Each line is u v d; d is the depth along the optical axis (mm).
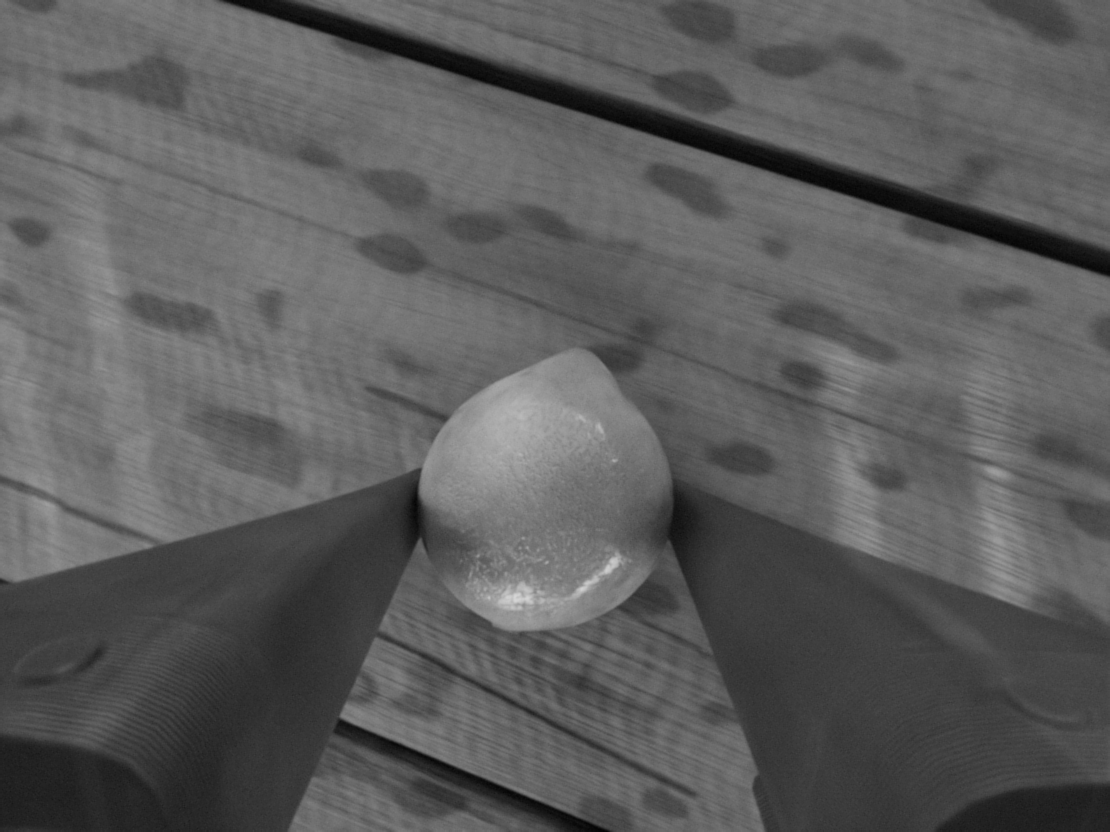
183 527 131
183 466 130
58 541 135
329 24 128
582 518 78
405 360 124
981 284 112
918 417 114
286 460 128
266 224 126
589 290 119
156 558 54
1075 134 108
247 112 125
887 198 119
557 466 78
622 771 124
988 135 110
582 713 124
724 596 69
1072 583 113
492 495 78
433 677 127
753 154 120
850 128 112
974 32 109
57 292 131
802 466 117
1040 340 111
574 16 117
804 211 114
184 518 131
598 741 124
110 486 133
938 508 114
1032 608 114
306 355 126
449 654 126
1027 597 114
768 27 113
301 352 126
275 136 124
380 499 82
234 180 126
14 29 129
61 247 131
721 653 69
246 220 126
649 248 118
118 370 131
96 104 128
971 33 109
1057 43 108
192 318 128
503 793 132
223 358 128
